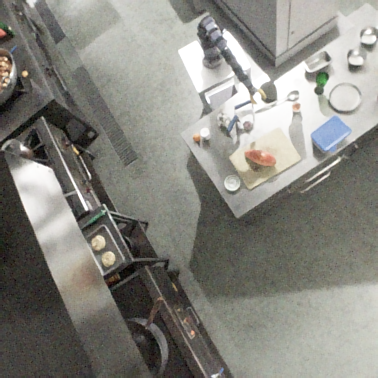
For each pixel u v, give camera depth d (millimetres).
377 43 1868
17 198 691
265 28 576
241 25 663
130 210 3097
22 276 645
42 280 629
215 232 2816
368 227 2473
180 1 3474
